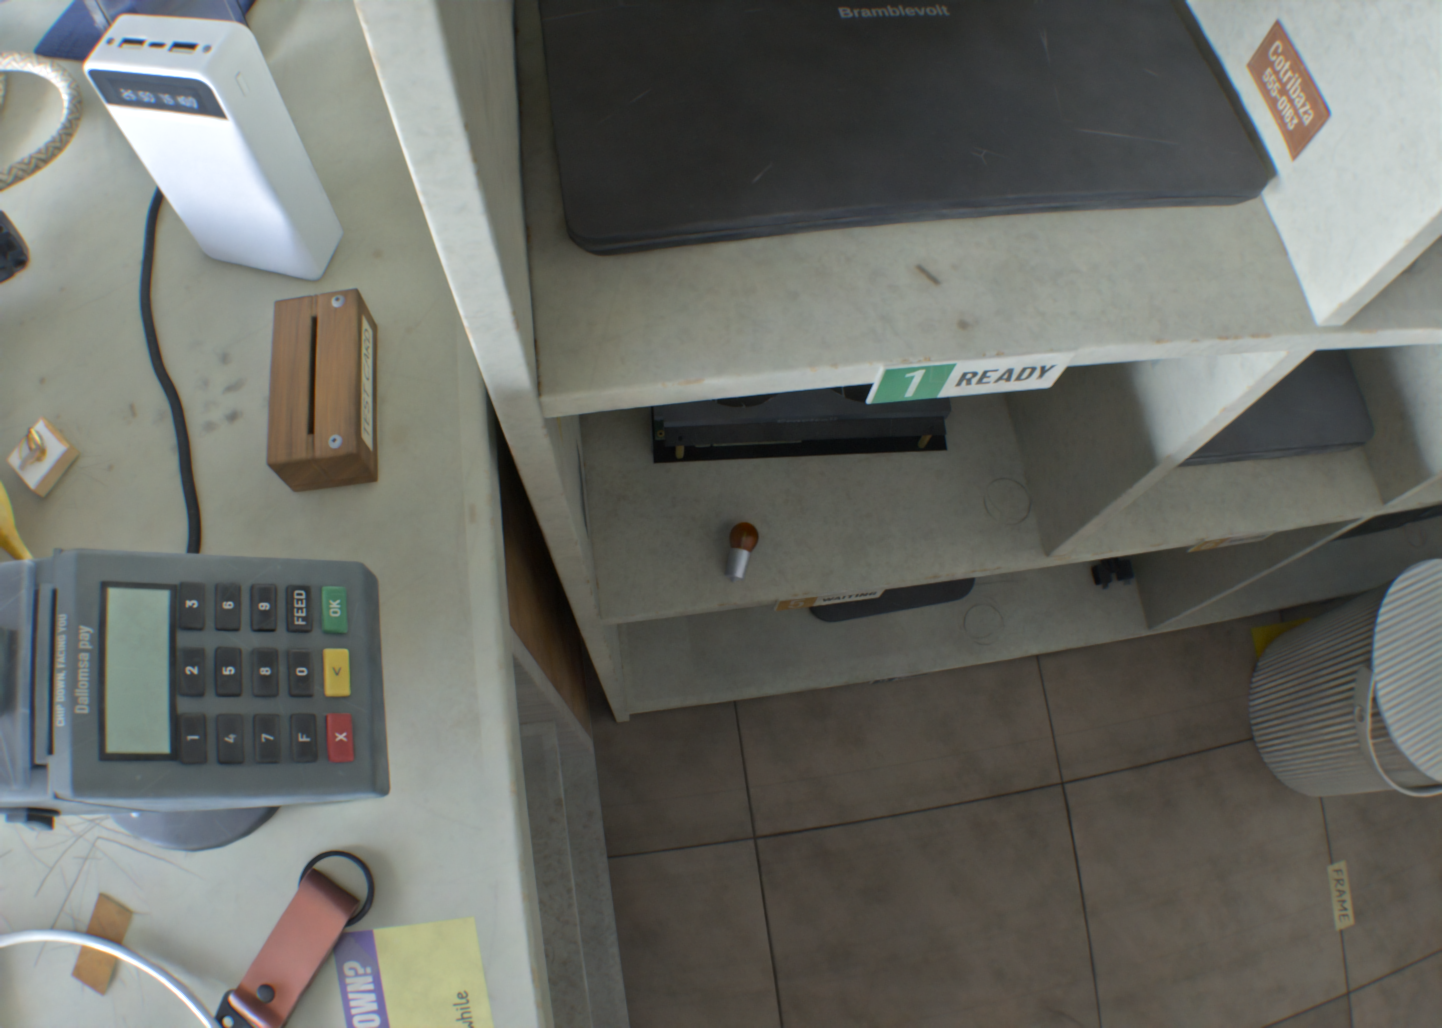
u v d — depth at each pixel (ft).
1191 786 4.299
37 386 1.378
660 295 1.272
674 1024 3.898
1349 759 3.681
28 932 1.092
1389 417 2.516
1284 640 4.379
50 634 0.917
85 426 1.358
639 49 1.327
